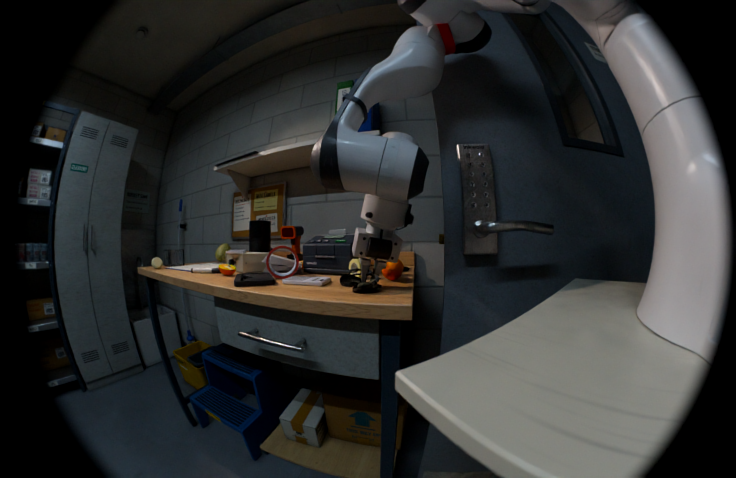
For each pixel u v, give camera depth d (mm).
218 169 883
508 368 72
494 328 348
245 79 1149
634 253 233
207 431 570
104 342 492
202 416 609
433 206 893
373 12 808
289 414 587
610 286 150
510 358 80
